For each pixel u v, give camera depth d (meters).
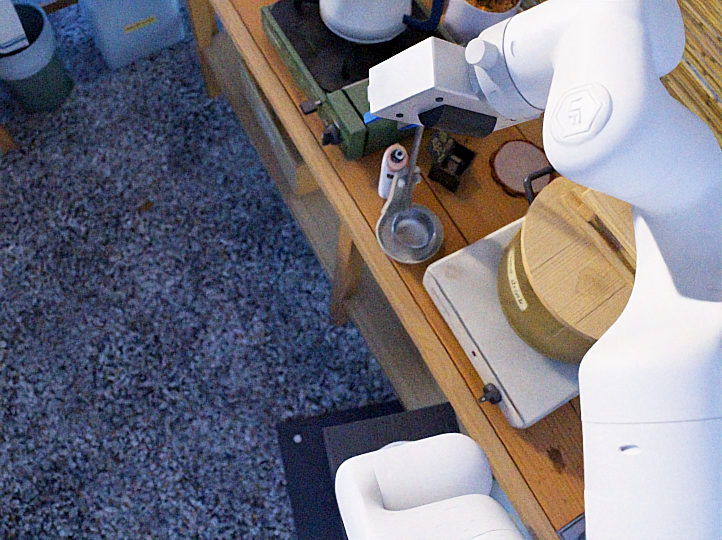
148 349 1.543
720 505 0.266
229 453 1.480
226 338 1.580
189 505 1.413
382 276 0.893
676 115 0.319
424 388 1.337
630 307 0.377
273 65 1.025
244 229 1.703
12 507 1.349
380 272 0.895
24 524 1.352
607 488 0.291
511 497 0.793
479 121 0.474
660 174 0.327
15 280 1.574
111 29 1.711
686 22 0.801
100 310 1.572
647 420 0.280
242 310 1.610
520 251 0.727
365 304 1.400
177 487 1.418
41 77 1.648
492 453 0.808
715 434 0.274
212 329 1.589
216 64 1.626
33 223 1.647
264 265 1.667
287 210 1.755
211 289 1.631
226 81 1.607
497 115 0.480
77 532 1.362
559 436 0.825
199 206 1.721
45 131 1.765
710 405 0.277
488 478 0.613
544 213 0.709
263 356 1.577
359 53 0.964
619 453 0.287
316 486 1.444
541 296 0.671
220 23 1.993
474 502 0.534
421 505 0.590
